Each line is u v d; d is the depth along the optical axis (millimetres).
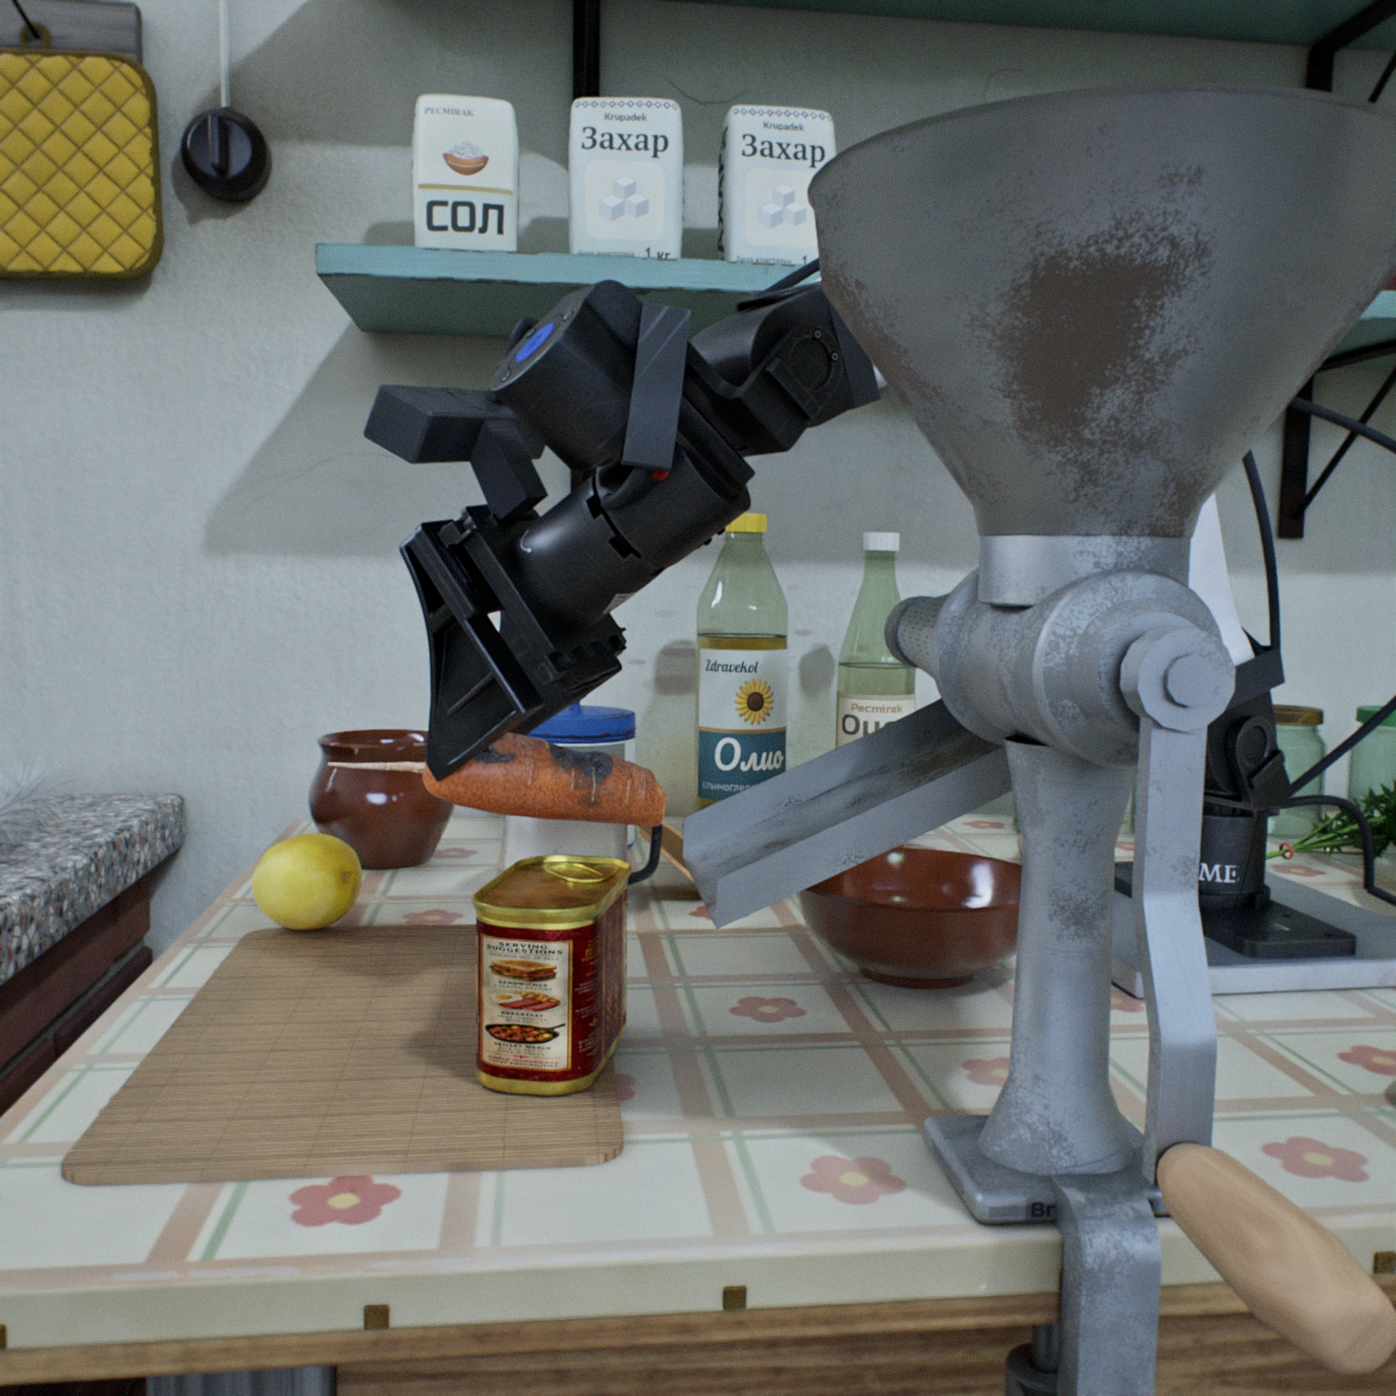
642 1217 461
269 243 1140
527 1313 433
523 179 1161
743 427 593
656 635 1218
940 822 535
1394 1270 470
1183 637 393
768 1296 443
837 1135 530
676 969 745
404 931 799
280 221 1139
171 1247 436
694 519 582
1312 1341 311
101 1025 641
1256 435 438
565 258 945
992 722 507
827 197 439
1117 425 412
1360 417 1166
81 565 1149
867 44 1185
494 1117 532
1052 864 472
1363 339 1109
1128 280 380
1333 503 1287
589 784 671
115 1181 478
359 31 1131
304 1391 510
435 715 637
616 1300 437
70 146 1082
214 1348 423
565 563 599
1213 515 759
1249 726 767
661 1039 635
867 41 1185
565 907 557
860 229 419
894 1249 447
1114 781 464
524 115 1155
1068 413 412
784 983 723
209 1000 668
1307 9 1150
